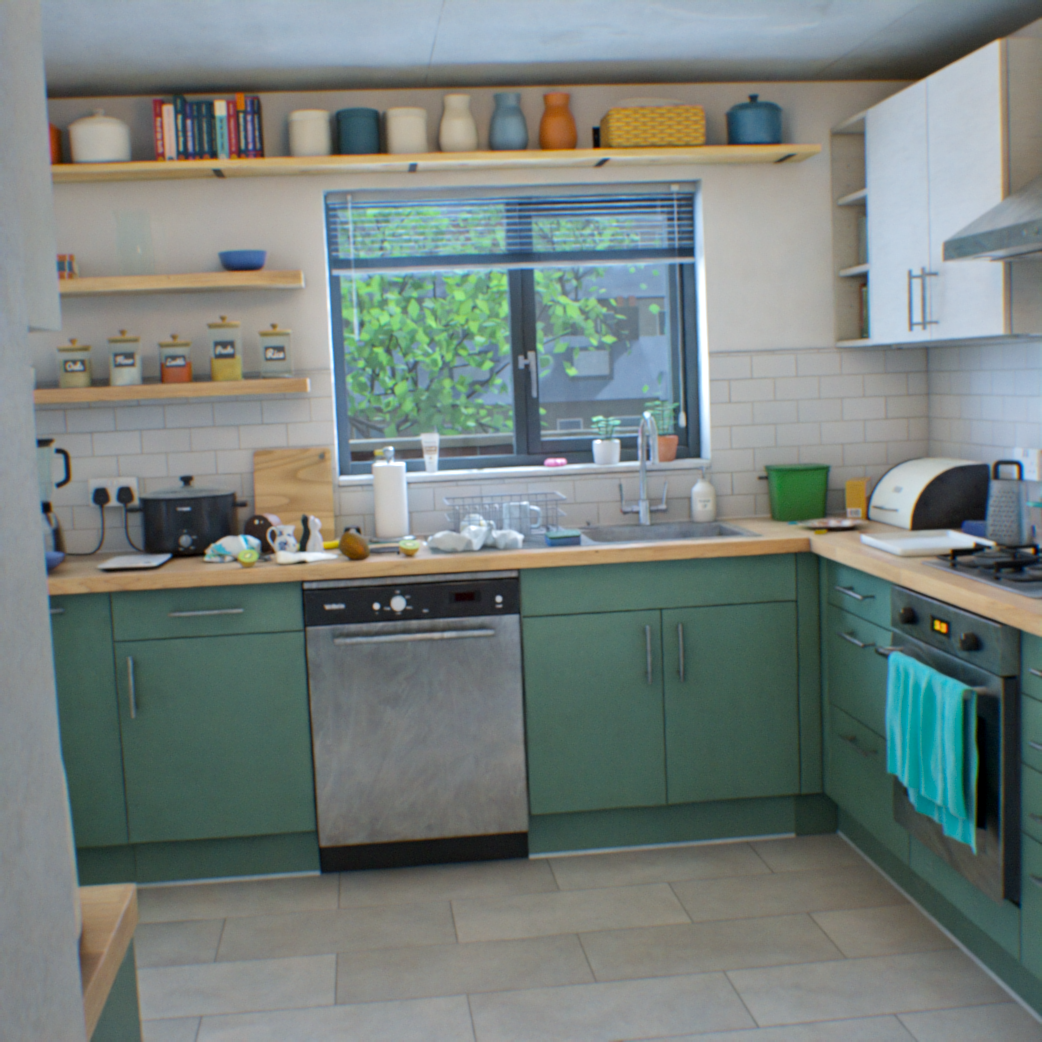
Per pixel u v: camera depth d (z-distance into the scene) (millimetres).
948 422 4501
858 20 3722
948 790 2944
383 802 3986
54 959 889
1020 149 3353
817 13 3632
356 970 3384
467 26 3625
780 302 4575
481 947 3492
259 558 3979
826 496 4455
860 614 3750
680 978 3261
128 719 3895
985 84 3410
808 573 4071
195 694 3909
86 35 3528
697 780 4095
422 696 3968
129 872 4003
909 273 3850
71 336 4338
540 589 3988
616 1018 3071
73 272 4165
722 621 4056
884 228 4120
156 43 3648
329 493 4410
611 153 4268
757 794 4120
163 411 4382
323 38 3683
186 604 3882
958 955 3312
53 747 922
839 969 3268
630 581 4014
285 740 3950
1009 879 2890
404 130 4243
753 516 4622
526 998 3191
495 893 3858
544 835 4128
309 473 4413
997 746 2860
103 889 1392
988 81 3393
